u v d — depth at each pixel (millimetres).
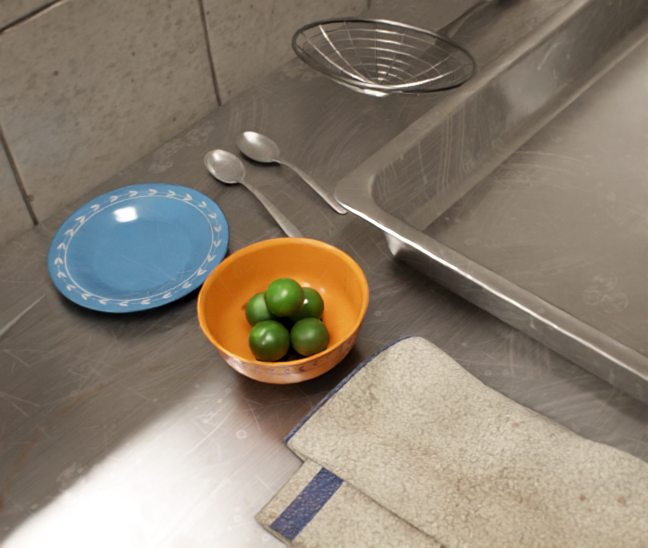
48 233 827
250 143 883
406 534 607
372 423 661
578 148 846
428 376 666
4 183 801
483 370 695
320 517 620
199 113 922
